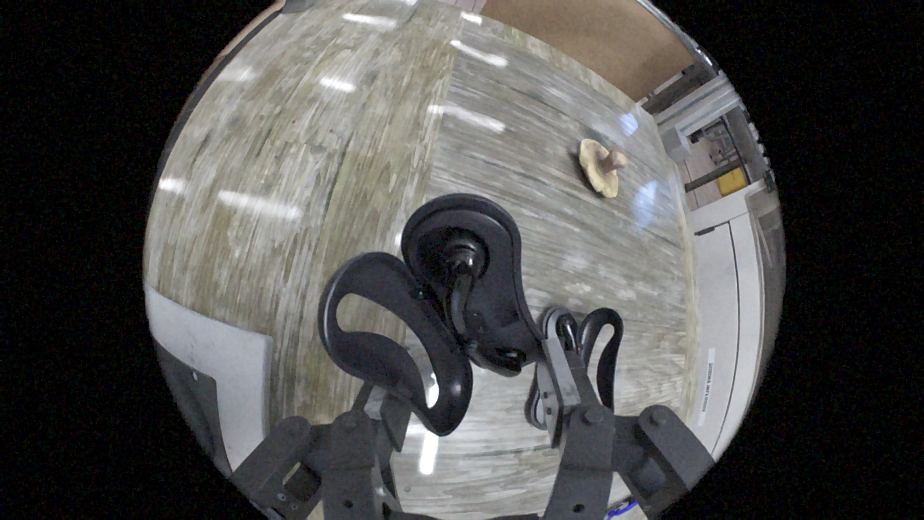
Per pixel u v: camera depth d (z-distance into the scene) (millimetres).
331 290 59
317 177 157
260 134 146
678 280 280
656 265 263
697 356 277
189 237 115
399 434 85
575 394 75
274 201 144
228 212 130
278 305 134
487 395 166
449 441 150
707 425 304
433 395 154
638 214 269
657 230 279
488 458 156
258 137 145
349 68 182
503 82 237
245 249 132
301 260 144
